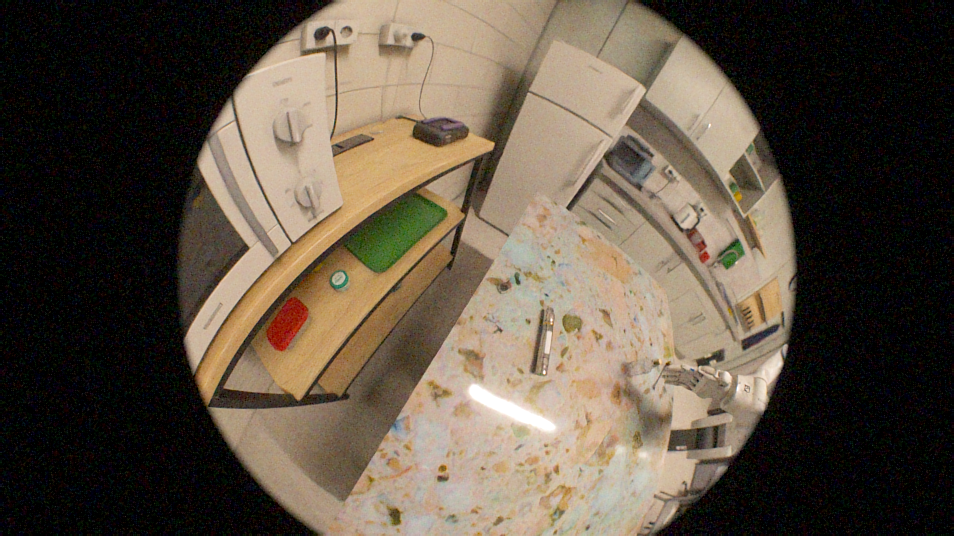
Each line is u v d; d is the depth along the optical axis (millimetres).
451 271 1283
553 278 455
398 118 554
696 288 959
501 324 352
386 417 712
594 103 650
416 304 1091
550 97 734
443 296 1172
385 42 251
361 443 586
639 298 543
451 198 1617
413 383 855
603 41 553
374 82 375
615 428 283
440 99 694
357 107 403
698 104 389
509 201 1358
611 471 219
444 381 270
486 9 335
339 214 267
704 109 379
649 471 214
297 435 446
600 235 659
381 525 93
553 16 532
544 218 583
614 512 147
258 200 113
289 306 380
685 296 1062
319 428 533
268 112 65
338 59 211
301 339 398
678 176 932
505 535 123
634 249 1133
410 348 948
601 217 1132
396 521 107
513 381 300
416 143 466
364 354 721
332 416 603
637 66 575
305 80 76
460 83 698
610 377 352
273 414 431
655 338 470
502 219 1503
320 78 89
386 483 148
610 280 532
